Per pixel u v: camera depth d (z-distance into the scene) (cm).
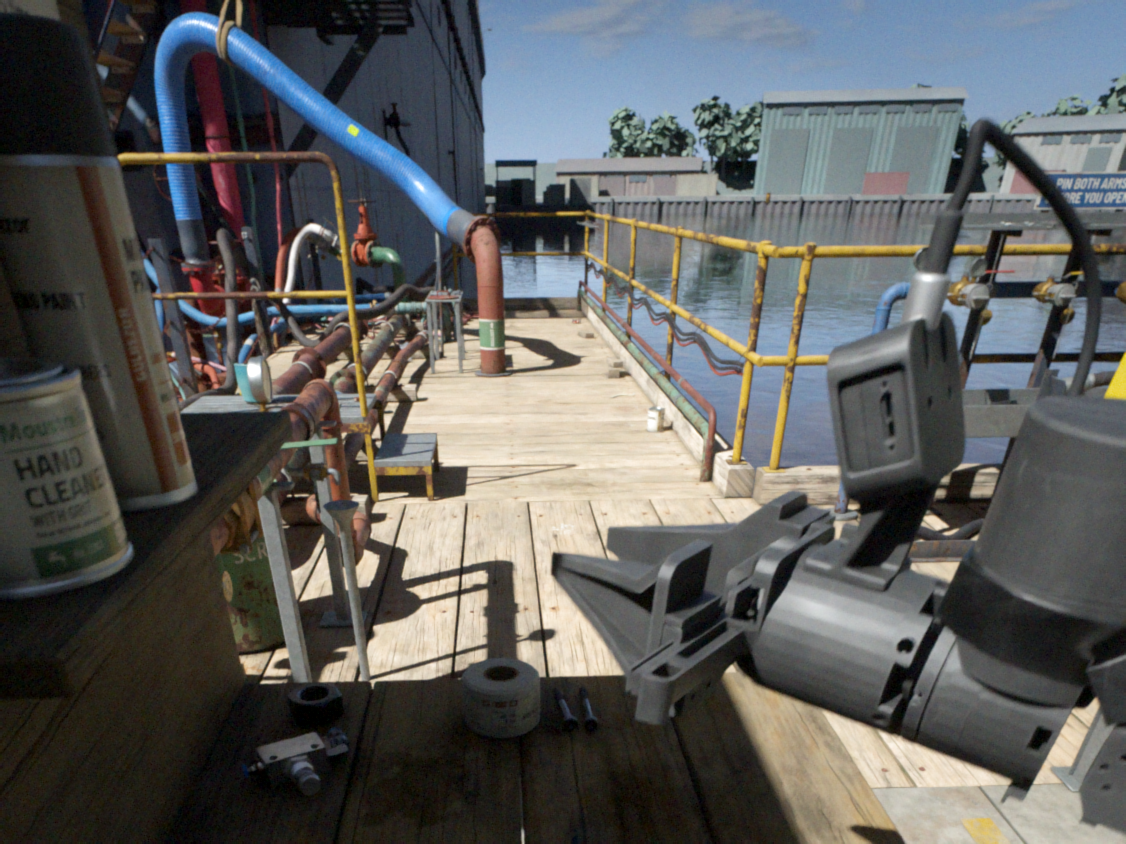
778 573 29.8
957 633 27.1
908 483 25.8
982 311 340.9
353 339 384.8
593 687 85.4
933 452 25.8
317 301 1097.9
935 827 206.9
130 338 42.3
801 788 70.7
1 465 33.2
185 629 70.8
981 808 213.2
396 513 414.1
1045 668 25.1
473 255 708.4
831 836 65.4
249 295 373.0
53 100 36.4
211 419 65.3
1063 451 22.5
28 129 36.5
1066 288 328.4
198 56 887.9
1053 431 22.6
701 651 29.9
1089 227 325.7
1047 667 25.0
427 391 671.2
